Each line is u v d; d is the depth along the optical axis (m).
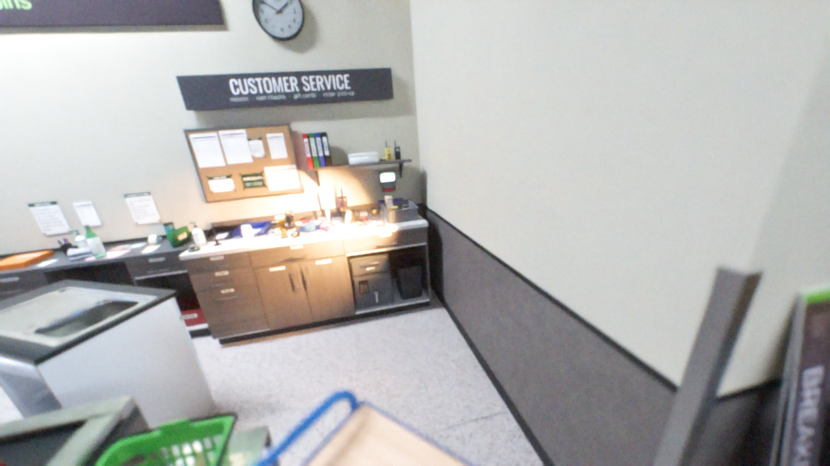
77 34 2.207
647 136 0.749
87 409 0.924
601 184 0.906
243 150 2.651
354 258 2.650
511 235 1.473
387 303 2.827
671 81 0.678
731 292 0.621
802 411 0.710
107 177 2.535
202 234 2.399
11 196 2.438
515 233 1.433
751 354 0.699
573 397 1.179
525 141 1.249
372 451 0.622
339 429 0.677
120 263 2.749
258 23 2.377
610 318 0.946
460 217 2.136
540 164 1.175
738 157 0.582
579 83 0.932
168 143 2.548
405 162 3.030
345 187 2.984
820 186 0.561
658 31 0.689
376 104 2.796
